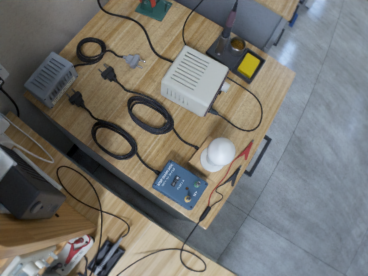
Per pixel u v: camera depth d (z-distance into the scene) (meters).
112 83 0.788
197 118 0.739
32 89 0.709
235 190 1.367
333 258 1.171
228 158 0.571
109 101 0.770
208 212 0.646
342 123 1.442
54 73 0.723
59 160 0.720
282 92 0.750
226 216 1.324
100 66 0.809
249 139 0.710
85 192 0.688
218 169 0.665
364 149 1.371
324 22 1.698
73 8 0.814
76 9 0.829
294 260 1.201
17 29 0.669
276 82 0.761
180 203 0.613
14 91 0.799
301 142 1.426
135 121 0.734
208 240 1.288
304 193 1.326
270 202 1.328
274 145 1.433
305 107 1.495
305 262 1.188
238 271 1.215
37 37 0.754
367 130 1.410
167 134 0.729
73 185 0.696
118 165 0.708
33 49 0.769
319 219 1.264
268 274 1.191
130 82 0.786
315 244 1.217
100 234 0.619
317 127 1.448
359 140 1.394
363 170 1.327
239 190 1.366
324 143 1.411
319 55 1.609
